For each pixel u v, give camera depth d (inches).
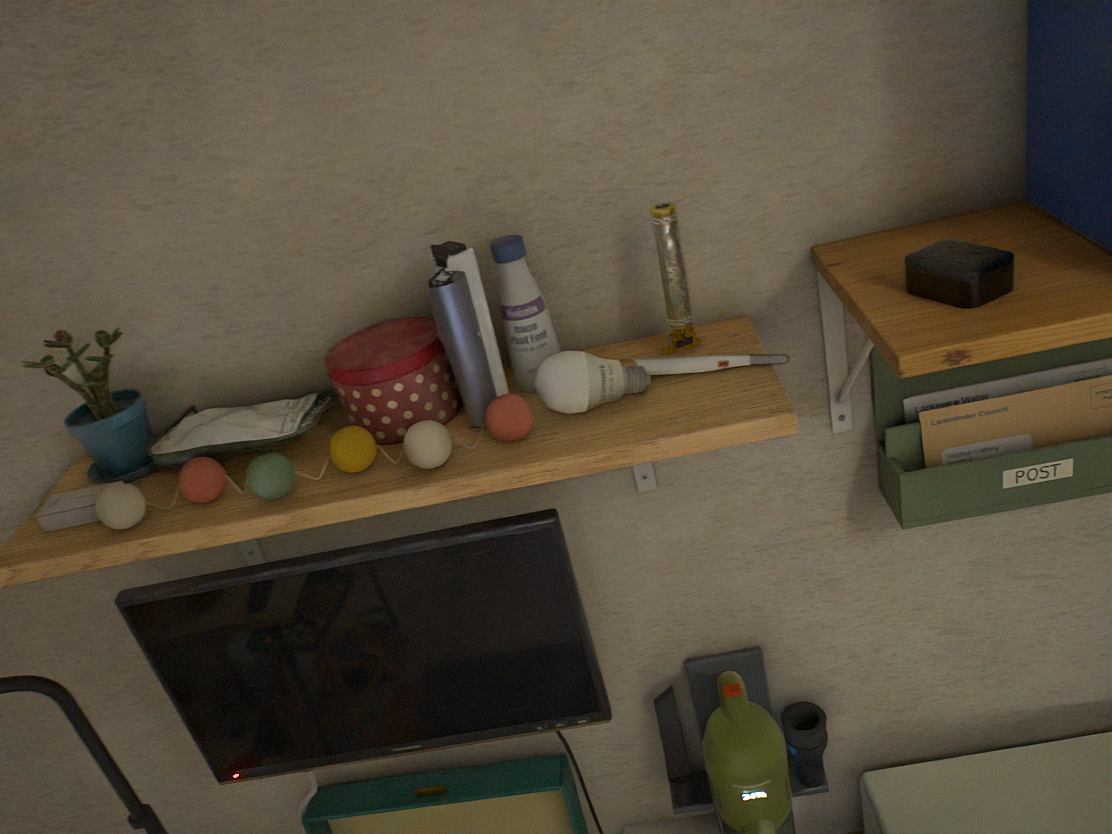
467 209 36.23
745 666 46.79
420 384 34.51
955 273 28.78
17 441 41.44
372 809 48.03
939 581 44.71
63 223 36.65
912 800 45.30
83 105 34.49
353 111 34.51
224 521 33.17
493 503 42.79
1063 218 32.66
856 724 49.30
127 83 34.11
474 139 34.96
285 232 36.74
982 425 38.43
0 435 41.30
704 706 48.13
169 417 40.78
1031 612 45.57
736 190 35.78
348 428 33.58
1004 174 35.40
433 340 34.72
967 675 47.57
